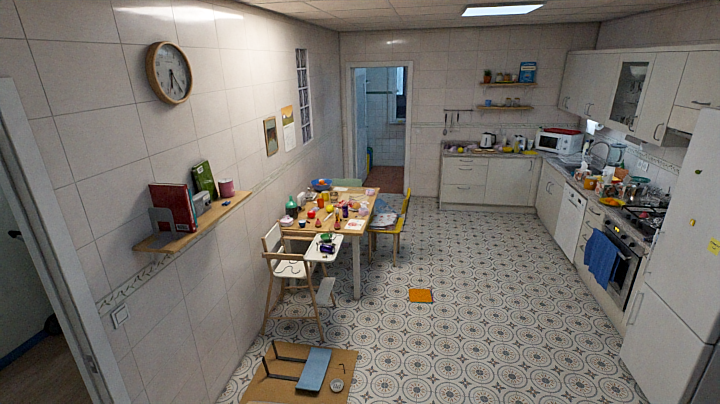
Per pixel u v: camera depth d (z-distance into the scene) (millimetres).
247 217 2758
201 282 2210
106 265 1529
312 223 3308
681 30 3143
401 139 7469
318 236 3054
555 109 5112
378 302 3402
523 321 3114
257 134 2856
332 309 3321
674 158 3151
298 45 3660
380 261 4092
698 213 1984
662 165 3304
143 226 1723
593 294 3421
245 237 2744
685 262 2063
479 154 4939
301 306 3372
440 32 5008
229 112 2431
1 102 1112
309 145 4176
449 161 5090
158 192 1726
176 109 1911
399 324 3113
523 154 4874
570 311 3222
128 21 1579
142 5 1651
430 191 5910
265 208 3071
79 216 1396
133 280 1678
